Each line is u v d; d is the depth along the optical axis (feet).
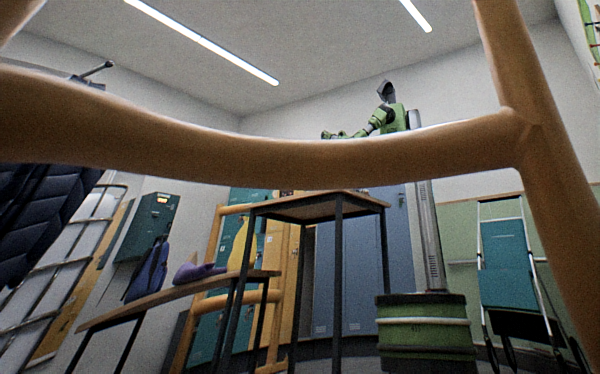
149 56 17.041
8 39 1.397
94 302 14.755
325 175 1.982
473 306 12.257
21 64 6.822
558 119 1.756
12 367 9.889
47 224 5.767
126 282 15.433
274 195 9.245
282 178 1.953
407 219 12.939
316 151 2.030
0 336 9.807
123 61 17.287
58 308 10.460
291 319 12.639
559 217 1.511
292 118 20.529
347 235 13.726
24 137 1.342
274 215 9.443
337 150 2.036
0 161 1.384
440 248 7.556
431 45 17.159
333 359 6.571
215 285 9.774
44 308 10.146
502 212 13.048
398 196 13.525
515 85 1.872
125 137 1.552
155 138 1.651
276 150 1.990
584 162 12.656
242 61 17.398
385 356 6.666
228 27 15.543
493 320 9.635
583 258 1.431
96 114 1.474
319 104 20.060
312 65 18.184
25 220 5.657
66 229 10.660
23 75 1.356
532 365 11.313
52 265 10.277
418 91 17.345
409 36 16.531
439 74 17.258
